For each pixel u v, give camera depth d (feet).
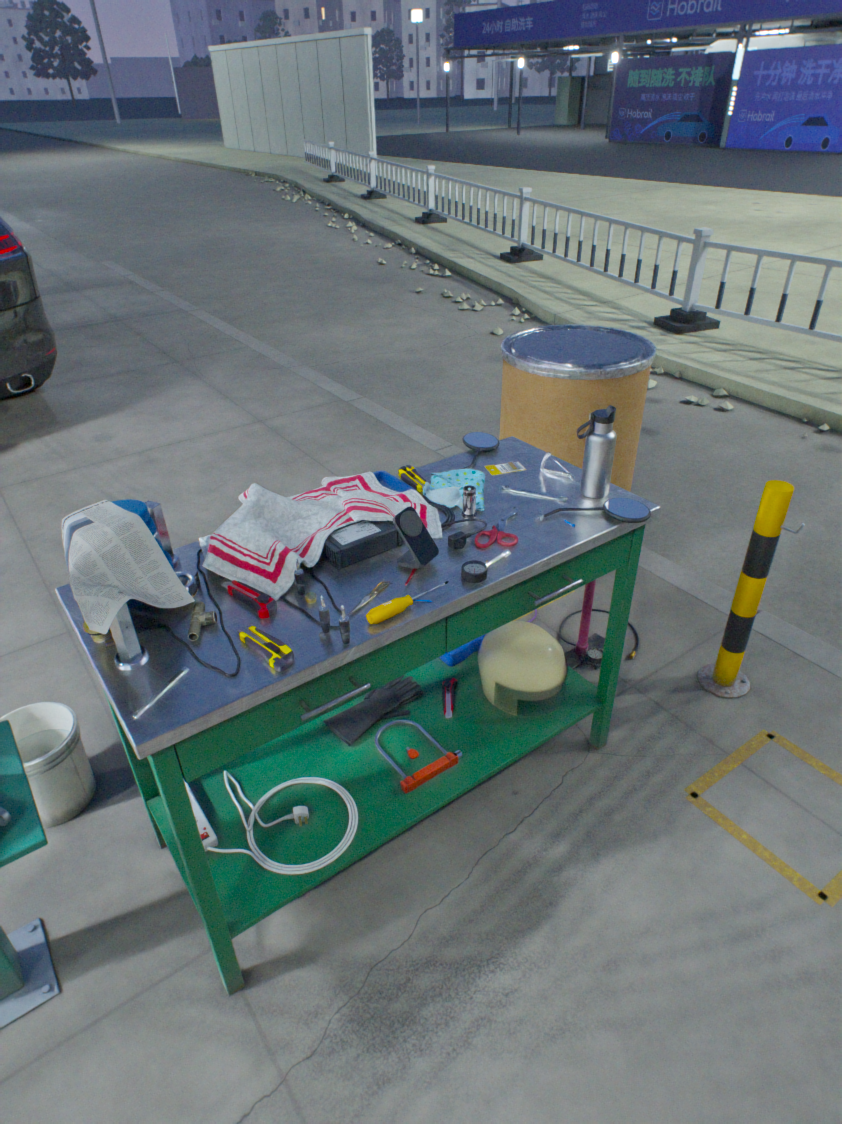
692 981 5.447
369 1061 5.043
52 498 12.143
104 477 12.773
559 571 5.514
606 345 8.935
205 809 6.033
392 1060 5.045
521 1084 4.913
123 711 3.995
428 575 5.048
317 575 5.075
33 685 8.305
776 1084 4.897
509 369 8.821
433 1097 4.861
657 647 8.641
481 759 6.417
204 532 11.112
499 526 5.552
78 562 4.333
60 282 25.984
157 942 5.773
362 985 5.462
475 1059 5.041
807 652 8.519
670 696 7.949
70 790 6.628
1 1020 5.304
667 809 6.720
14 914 6.002
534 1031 5.180
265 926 5.859
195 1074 5.005
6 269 13.043
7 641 8.984
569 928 5.796
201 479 12.639
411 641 4.849
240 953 5.683
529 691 6.599
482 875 6.193
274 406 15.504
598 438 5.651
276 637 4.507
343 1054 5.083
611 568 5.939
